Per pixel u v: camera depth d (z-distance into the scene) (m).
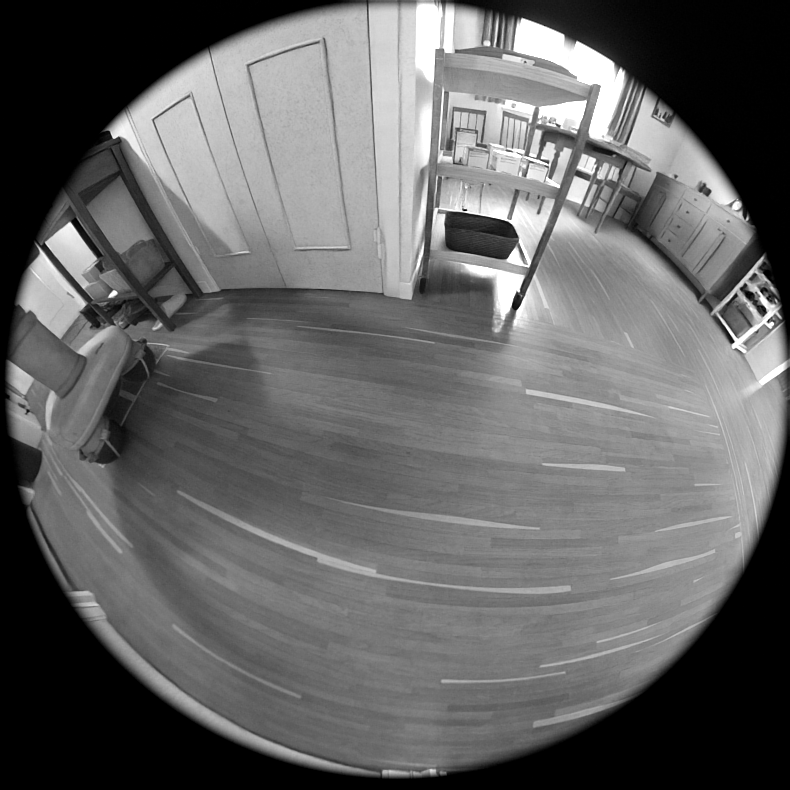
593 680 0.220
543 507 0.485
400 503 0.508
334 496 0.514
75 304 1.077
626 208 1.843
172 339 0.807
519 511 0.486
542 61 0.191
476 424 0.606
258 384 0.675
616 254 1.298
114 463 0.506
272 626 0.344
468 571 0.423
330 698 0.256
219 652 0.282
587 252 1.226
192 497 0.487
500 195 1.798
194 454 0.551
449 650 0.327
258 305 0.879
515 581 0.401
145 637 0.244
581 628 0.311
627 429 0.576
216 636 0.305
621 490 0.482
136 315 0.880
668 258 1.573
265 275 0.865
